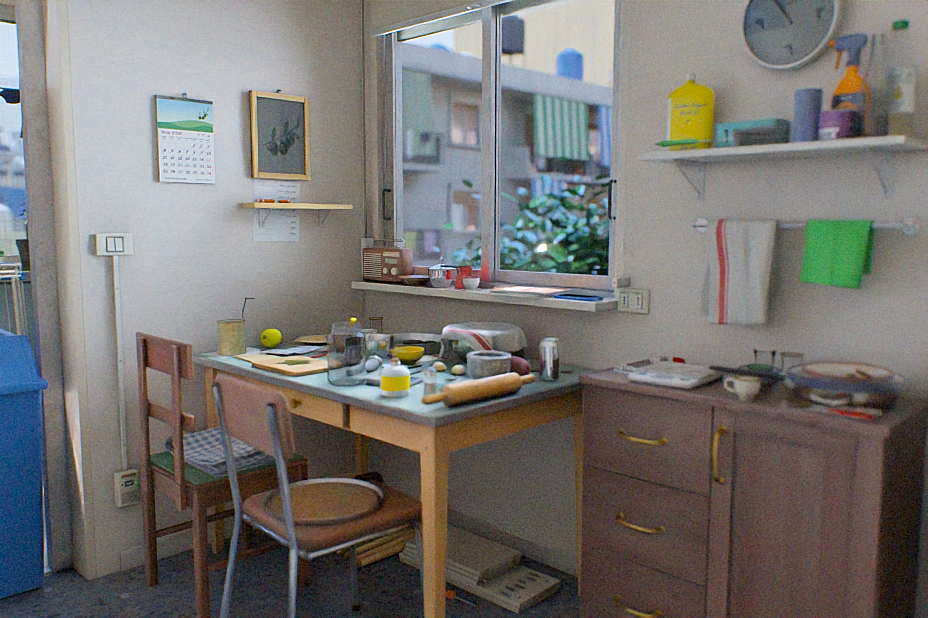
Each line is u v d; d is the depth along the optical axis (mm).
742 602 1902
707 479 1934
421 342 2970
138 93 2649
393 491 2200
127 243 2652
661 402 2009
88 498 2633
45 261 2609
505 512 2919
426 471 2002
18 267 4040
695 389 1987
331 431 3346
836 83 1985
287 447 1813
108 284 2626
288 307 3143
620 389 2080
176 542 2864
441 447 1994
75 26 2490
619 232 2474
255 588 2601
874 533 1667
